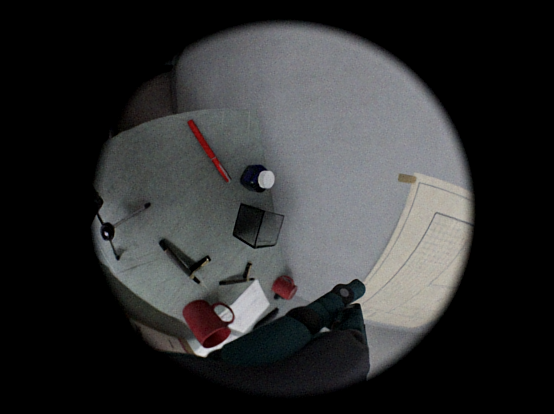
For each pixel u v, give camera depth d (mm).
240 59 171
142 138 83
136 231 103
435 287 150
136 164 88
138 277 99
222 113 174
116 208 72
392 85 83
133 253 97
